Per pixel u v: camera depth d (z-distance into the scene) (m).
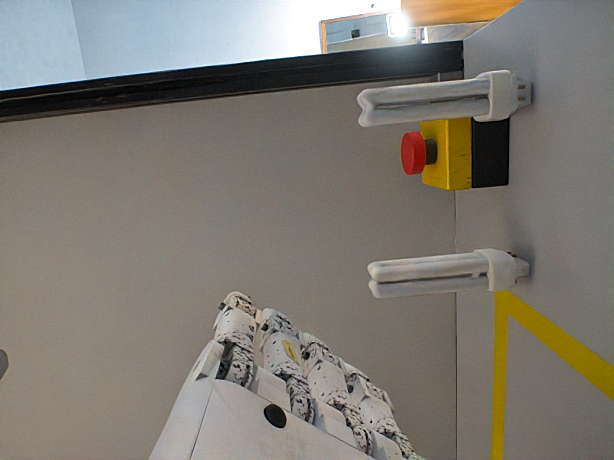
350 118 0.408
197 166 0.420
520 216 0.295
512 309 0.319
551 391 0.273
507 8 1.399
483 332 0.381
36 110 0.380
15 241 0.440
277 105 0.406
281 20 2.845
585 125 0.217
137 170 0.421
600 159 0.208
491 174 0.306
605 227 0.209
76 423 0.490
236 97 0.404
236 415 0.073
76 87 0.375
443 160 0.312
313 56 0.367
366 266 0.442
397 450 0.101
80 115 0.410
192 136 0.413
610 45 0.193
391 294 0.287
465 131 0.299
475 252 0.302
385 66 0.369
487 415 0.387
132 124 0.411
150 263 0.443
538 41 0.251
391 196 0.425
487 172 0.305
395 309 0.452
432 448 0.492
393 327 0.457
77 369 0.473
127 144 0.416
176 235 0.436
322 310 0.453
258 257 0.441
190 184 0.424
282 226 0.433
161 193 0.426
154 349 0.466
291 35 2.869
